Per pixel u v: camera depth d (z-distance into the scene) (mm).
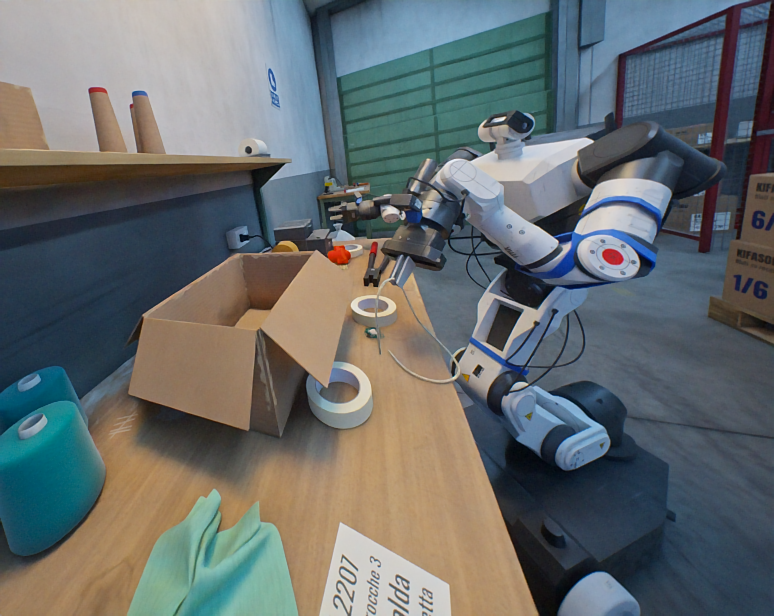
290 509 318
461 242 3514
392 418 407
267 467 368
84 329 597
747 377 1207
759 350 1324
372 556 268
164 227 849
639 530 712
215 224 1117
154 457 411
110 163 436
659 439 1036
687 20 2618
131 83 781
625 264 414
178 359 414
